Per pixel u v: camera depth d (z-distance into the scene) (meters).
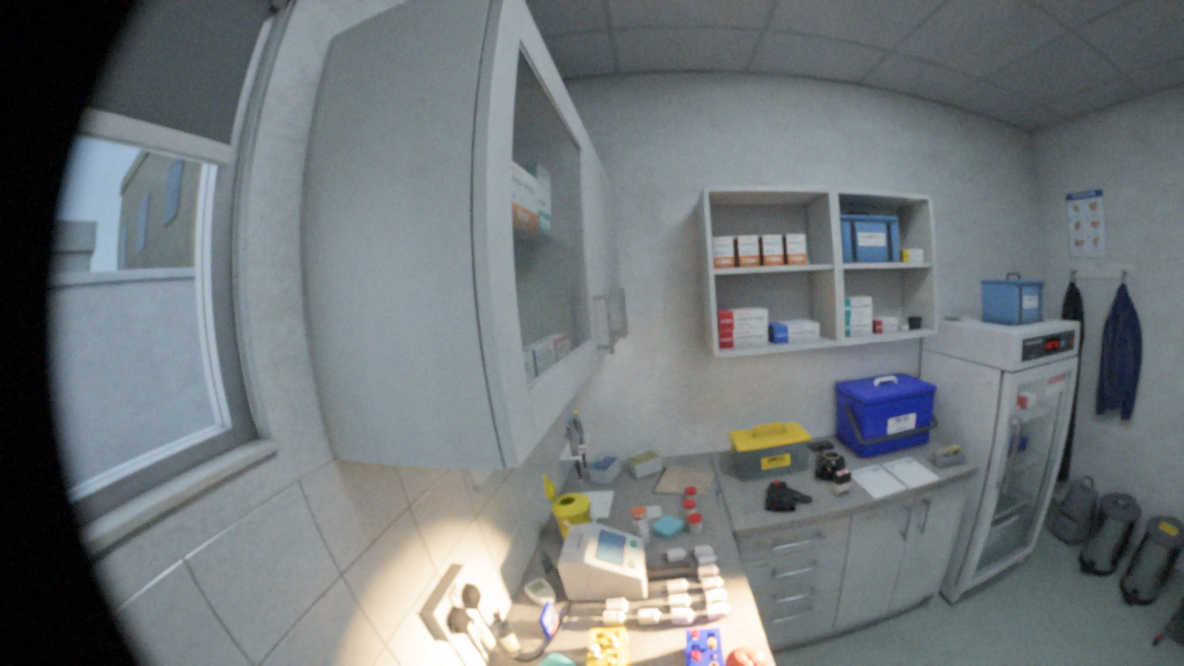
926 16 0.916
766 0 0.958
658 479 1.422
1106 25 0.536
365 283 0.311
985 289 1.373
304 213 0.285
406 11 0.269
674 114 1.464
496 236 0.349
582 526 0.892
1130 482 1.099
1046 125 1.533
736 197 1.372
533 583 0.783
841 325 1.374
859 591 1.222
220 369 0.178
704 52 1.293
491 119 0.317
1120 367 1.206
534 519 1.018
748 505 1.197
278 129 0.214
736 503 1.217
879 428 1.411
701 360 1.603
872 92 1.550
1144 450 1.040
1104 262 1.345
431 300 0.325
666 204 1.509
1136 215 1.064
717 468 1.490
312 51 0.226
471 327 0.334
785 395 1.668
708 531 1.066
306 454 0.276
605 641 0.582
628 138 1.455
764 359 1.636
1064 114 1.323
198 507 0.098
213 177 0.149
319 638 0.186
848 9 0.967
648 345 1.568
